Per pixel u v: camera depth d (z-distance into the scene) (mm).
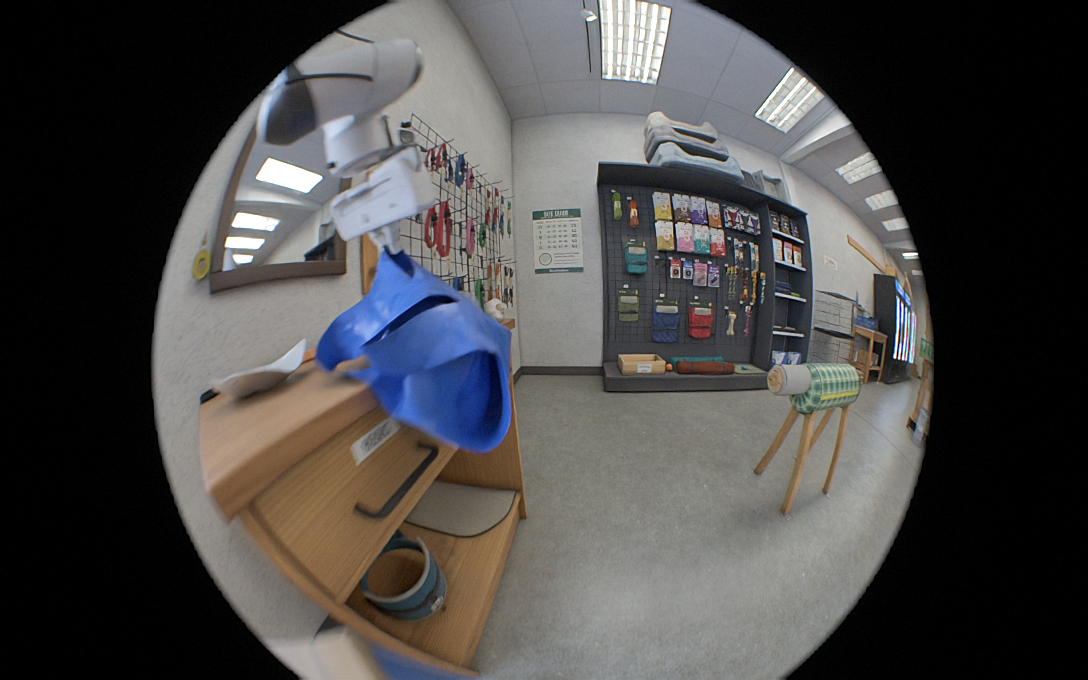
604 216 2135
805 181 1250
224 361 183
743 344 2223
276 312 334
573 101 1586
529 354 2707
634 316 2182
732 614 314
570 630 435
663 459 1216
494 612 500
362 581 344
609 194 2053
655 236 2105
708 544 640
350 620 94
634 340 2450
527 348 2691
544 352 2673
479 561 563
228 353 195
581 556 720
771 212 1467
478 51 761
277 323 341
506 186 2014
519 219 2299
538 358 2703
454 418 248
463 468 883
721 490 892
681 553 643
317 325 477
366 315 214
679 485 1001
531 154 2044
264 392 171
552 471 1220
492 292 1727
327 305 506
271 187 192
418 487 283
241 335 232
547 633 429
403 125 563
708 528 713
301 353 241
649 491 1004
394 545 506
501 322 620
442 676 50
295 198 287
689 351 2375
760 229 1636
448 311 223
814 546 334
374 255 653
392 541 501
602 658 321
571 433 1573
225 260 137
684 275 2012
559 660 331
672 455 1235
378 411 227
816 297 1790
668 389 2064
